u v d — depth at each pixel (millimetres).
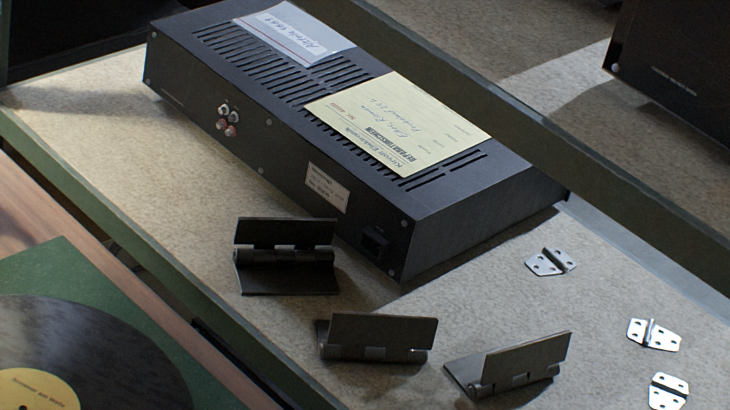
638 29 984
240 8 1597
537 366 1288
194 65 1493
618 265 1493
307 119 1432
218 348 1648
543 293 1425
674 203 913
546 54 1045
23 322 1226
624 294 1452
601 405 1300
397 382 1270
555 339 1283
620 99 1012
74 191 1432
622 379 1338
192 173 1470
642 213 923
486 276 1429
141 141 1498
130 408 1169
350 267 1395
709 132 967
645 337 1390
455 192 1378
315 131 1416
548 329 1378
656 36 975
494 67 1011
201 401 1197
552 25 1087
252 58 1510
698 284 3008
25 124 1480
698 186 935
